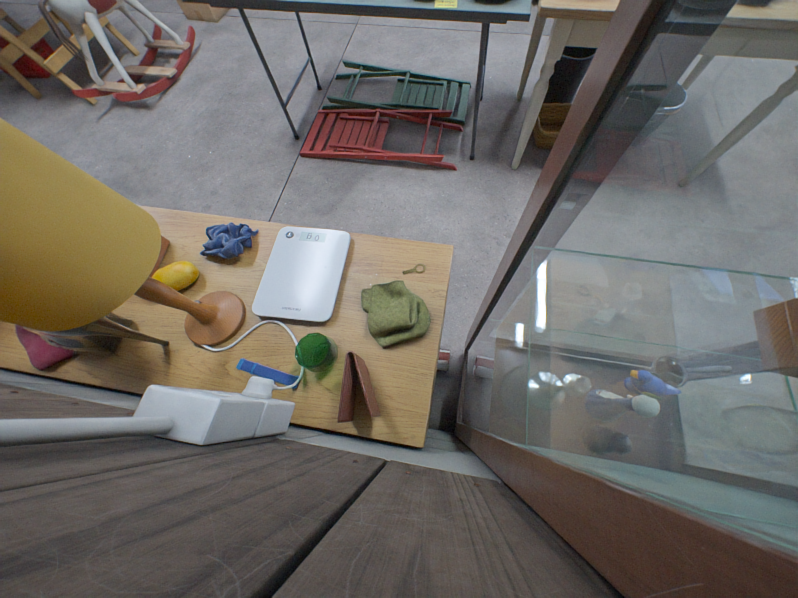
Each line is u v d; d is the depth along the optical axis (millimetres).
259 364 548
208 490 174
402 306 551
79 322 328
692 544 96
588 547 152
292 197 1703
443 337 1359
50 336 445
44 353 552
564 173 293
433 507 216
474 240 1555
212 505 155
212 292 598
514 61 2127
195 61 2242
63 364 563
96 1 1706
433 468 367
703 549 92
